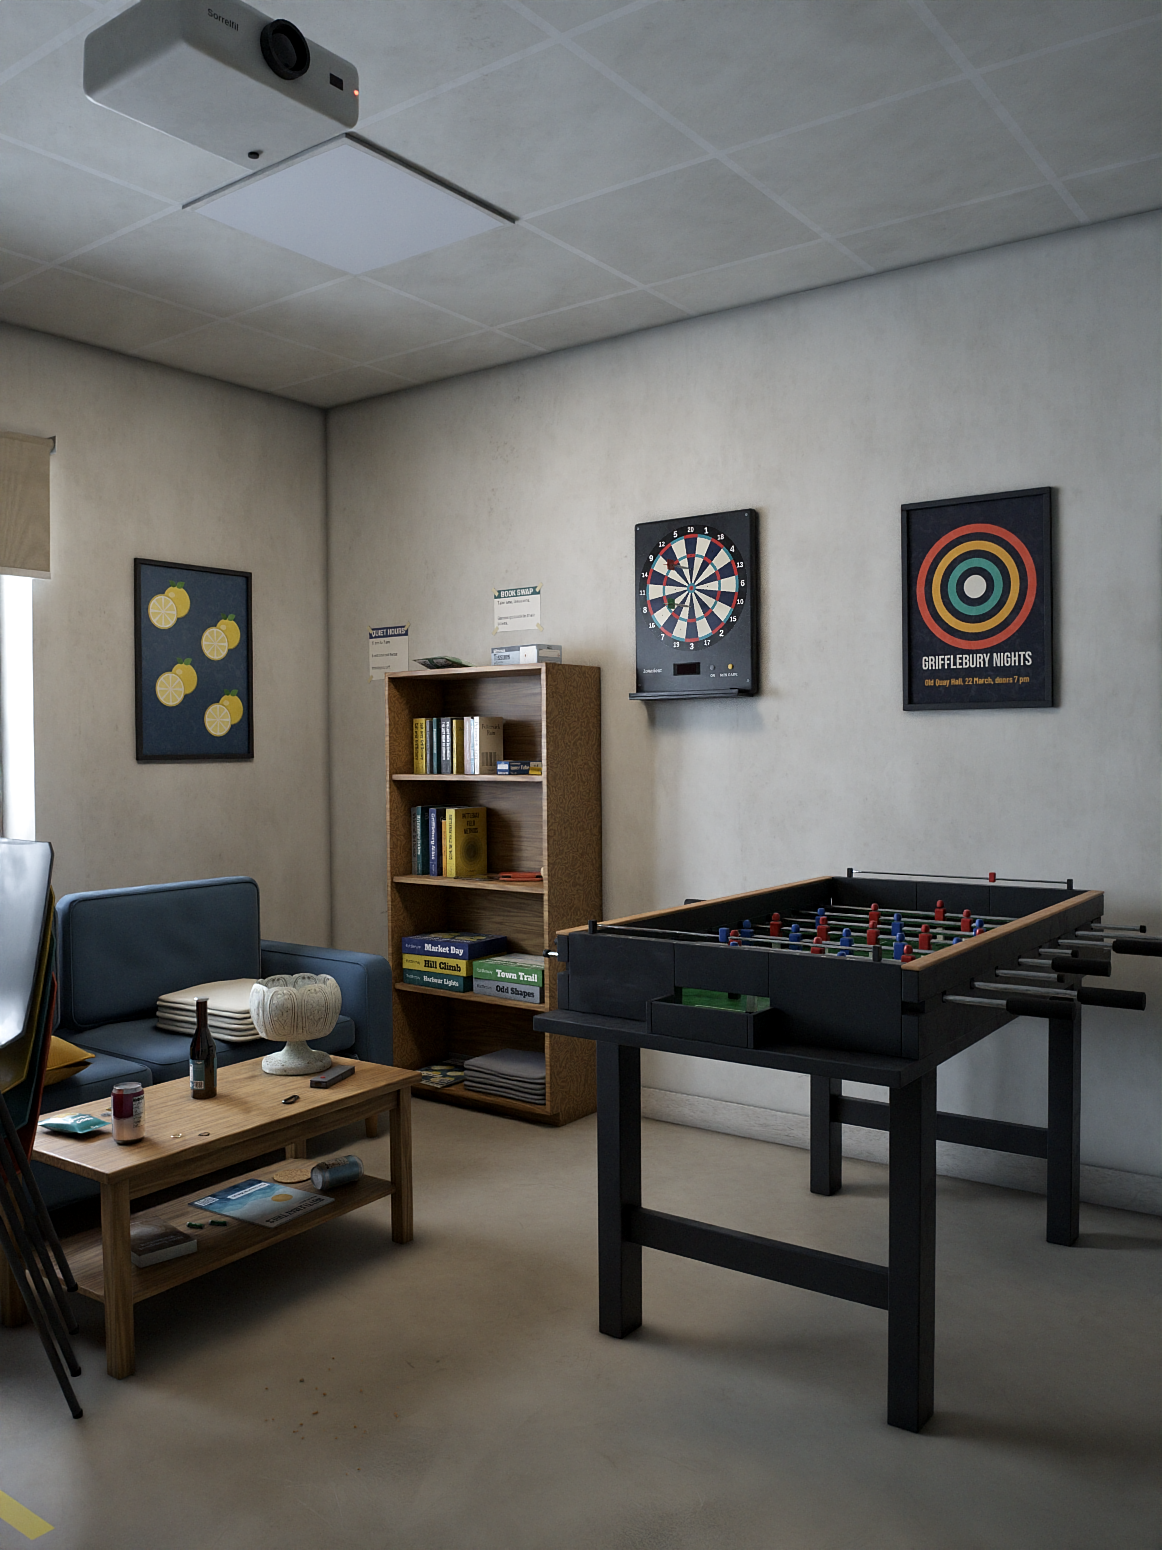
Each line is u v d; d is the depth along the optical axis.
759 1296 2.735
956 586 3.445
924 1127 2.165
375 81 2.494
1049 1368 2.381
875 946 2.108
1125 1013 3.204
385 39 2.341
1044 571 3.290
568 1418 2.235
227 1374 2.398
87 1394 2.314
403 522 4.712
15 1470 2.055
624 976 2.409
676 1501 1.976
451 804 4.523
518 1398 2.307
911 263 3.487
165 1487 2.014
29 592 3.956
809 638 3.723
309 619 4.897
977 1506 1.942
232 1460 2.097
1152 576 3.145
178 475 4.398
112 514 4.185
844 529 3.648
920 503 3.490
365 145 2.754
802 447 3.723
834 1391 2.316
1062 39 2.343
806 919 3.109
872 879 3.407
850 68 2.458
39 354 3.961
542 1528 1.908
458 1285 2.810
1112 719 3.212
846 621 3.651
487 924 4.486
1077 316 3.239
